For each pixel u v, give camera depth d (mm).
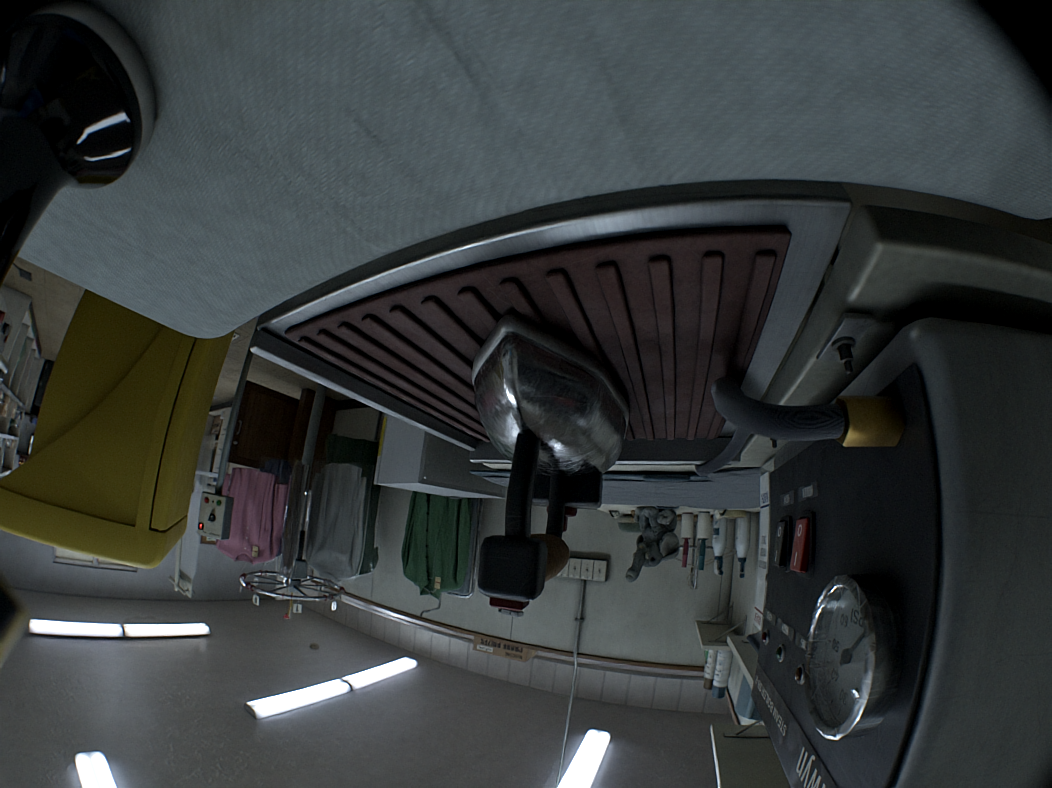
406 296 165
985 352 53
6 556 1743
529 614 2131
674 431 329
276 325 204
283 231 95
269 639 4078
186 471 1156
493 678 4243
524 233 126
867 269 79
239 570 5371
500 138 66
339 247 105
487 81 51
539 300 161
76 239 70
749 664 573
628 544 1991
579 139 64
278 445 2907
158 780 1050
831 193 75
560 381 185
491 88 53
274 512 2188
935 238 55
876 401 85
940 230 54
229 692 2477
